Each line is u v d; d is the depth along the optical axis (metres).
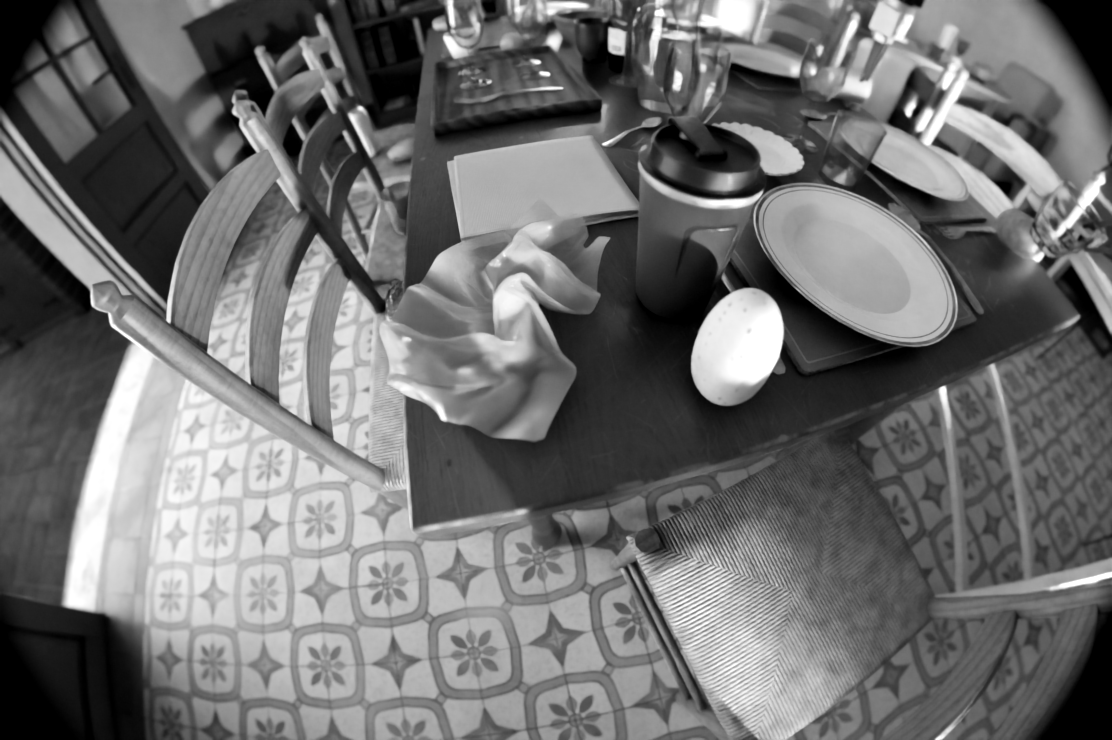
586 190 0.445
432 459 0.286
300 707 0.714
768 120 0.573
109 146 0.992
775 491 0.559
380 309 0.789
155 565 0.888
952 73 0.555
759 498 0.556
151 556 0.903
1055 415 0.965
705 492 0.990
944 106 0.574
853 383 0.299
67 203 0.868
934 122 0.612
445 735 0.699
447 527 0.261
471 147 0.536
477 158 0.504
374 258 0.894
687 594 0.492
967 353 0.306
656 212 0.257
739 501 0.556
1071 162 1.321
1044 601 0.239
